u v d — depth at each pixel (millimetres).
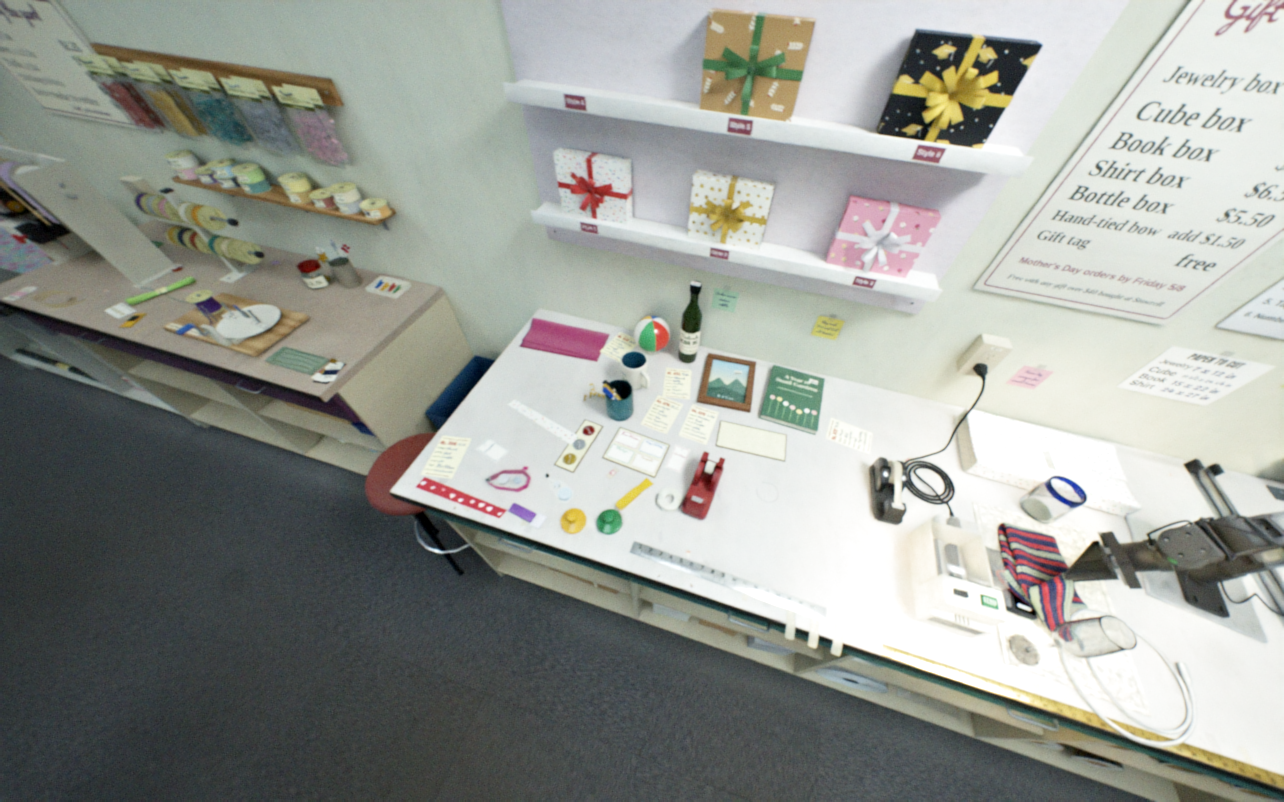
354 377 1301
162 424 2158
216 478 1975
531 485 1037
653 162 981
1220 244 790
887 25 698
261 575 1706
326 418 1702
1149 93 672
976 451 1093
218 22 1048
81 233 1347
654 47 814
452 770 1349
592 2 790
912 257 926
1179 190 749
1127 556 791
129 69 1124
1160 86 663
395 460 1386
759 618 878
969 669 818
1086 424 1188
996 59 659
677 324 1361
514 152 1077
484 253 1376
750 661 1582
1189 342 943
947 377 1207
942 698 1187
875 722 1477
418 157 1173
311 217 1492
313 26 987
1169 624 888
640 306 1349
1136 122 701
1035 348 1062
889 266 957
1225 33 606
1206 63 632
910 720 1485
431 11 890
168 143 1423
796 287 1118
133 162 1552
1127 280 881
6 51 1310
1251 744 760
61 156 1654
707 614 1304
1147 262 846
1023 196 829
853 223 909
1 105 1529
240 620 1598
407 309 1473
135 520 1830
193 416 2072
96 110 1389
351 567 1741
